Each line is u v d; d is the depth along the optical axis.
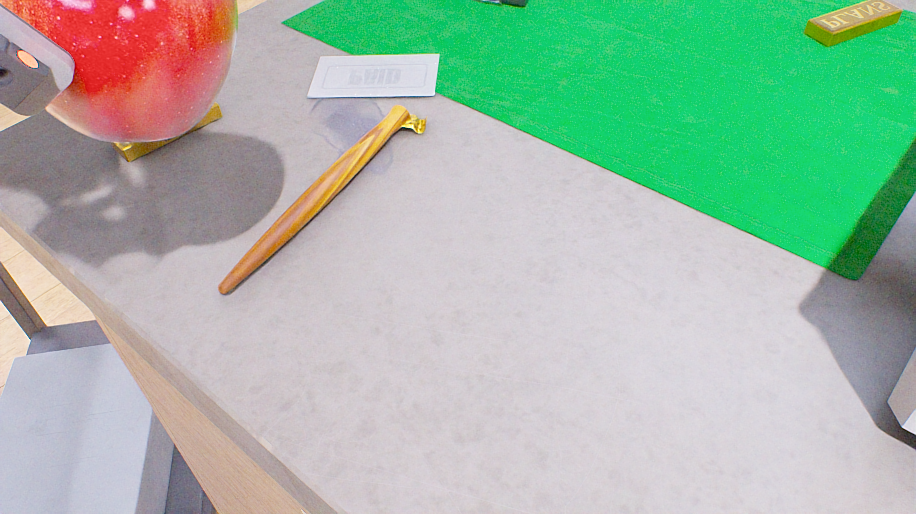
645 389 0.306
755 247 0.360
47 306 1.569
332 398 0.309
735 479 0.276
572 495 0.274
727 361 0.314
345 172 0.397
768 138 0.418
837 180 0.391
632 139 0.423
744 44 0.490
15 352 1.485
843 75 0.459
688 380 0.308
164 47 0.214
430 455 0.289
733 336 0.323
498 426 0.296
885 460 0.279
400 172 0.412
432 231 0.378
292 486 0.306
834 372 0.308
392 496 0.277
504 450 0.289
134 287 0.359
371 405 0.306
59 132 0.454
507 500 0.274
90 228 0.391
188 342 0.333
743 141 0.417
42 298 1.586
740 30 0.503
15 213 0.402
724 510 0.268
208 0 0.221
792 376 0.307
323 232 0.381
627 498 0.273
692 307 0.335
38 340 1.311
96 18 0.203
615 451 0.286
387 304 0.344
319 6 0.553
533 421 0.297
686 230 0.370
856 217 0.370
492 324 0.333
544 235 0.372
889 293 0.336
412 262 0.363
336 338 0.331
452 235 0.375
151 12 0.208
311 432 0.298
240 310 0.346
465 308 0.341
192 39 0.219
